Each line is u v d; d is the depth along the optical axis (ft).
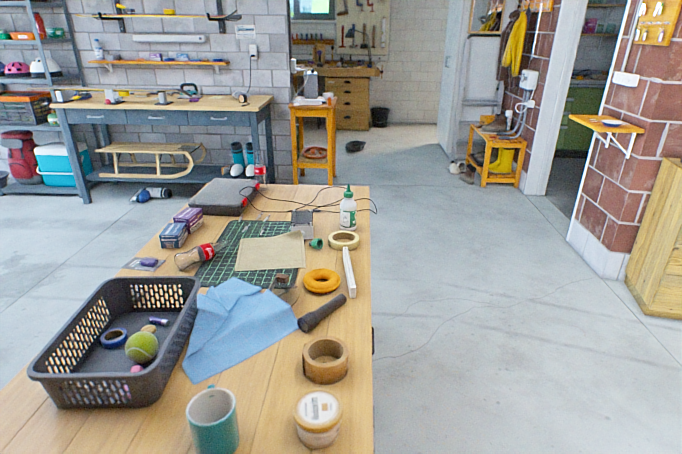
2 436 2.526
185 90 12.113
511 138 13.370
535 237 10.657
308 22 20.701
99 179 12.196
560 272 9.162
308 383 2.915
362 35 20.845
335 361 2.885
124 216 11.611
